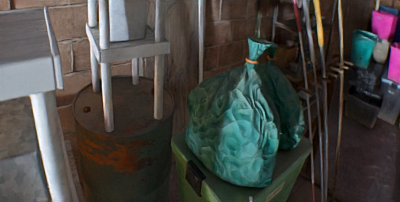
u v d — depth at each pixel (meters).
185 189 0.992
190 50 2.090
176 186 1.927
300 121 0.878
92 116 1.082
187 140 0.918
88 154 1.031
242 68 0.808
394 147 2.127
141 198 1.076
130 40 1.029
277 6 2.666
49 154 0.358
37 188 0.412
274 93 0.926
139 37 1.039
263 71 0.996
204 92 0.880
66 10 1.500
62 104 1.621
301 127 0.874
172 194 1.849
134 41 1.022
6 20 0.529
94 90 1.283
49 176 0.369
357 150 2.201
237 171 0.736
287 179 0.897
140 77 1.476
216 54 2.357
